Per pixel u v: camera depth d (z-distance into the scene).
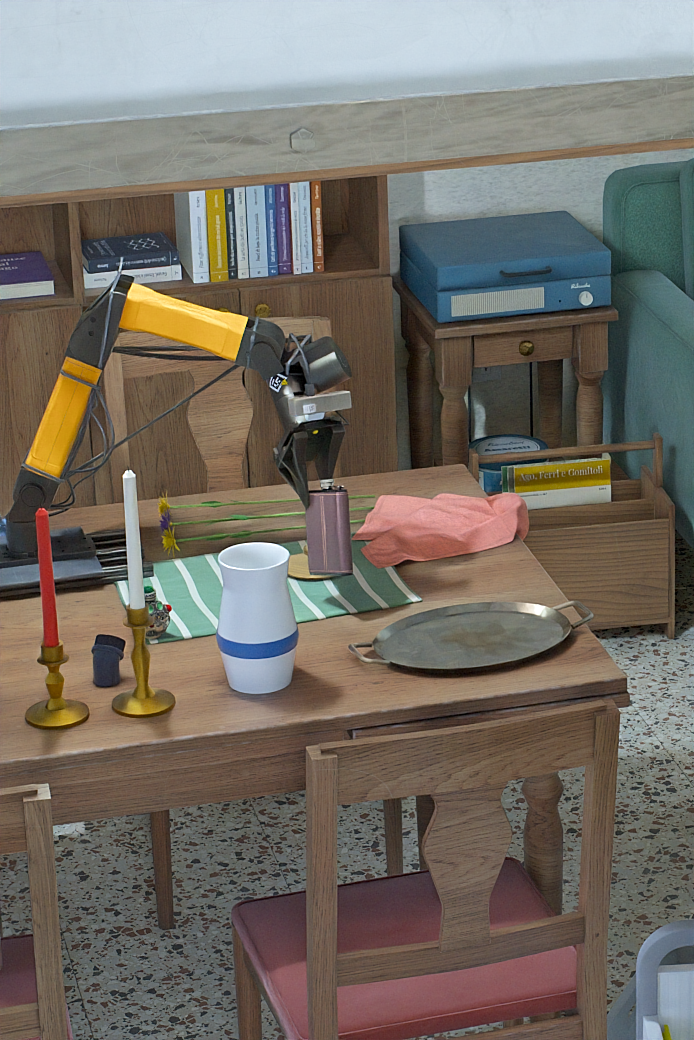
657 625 6.321
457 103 1.574
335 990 3.889
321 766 3.713
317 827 3.756
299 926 4.223
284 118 1.548
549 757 3.820
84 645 4.390
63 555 4.610
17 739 4.100
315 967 3.860
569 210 6.735
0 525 4.806
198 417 5.326
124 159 1.531
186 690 4.244
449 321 6.283
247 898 5.237
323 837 3.766
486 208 6.674
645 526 6.146
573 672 4.293
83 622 4.467
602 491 6.334
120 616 4.487
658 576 6.193
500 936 3.932
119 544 4.740
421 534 4.764
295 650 4.248
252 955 4.172
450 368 6.321
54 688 4.140
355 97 1.590
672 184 6.607
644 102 1.605
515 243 6.391
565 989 4.071
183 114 1.533
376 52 1.585
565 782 5.646
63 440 4.537
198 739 4.111
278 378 4.512
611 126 1.604
